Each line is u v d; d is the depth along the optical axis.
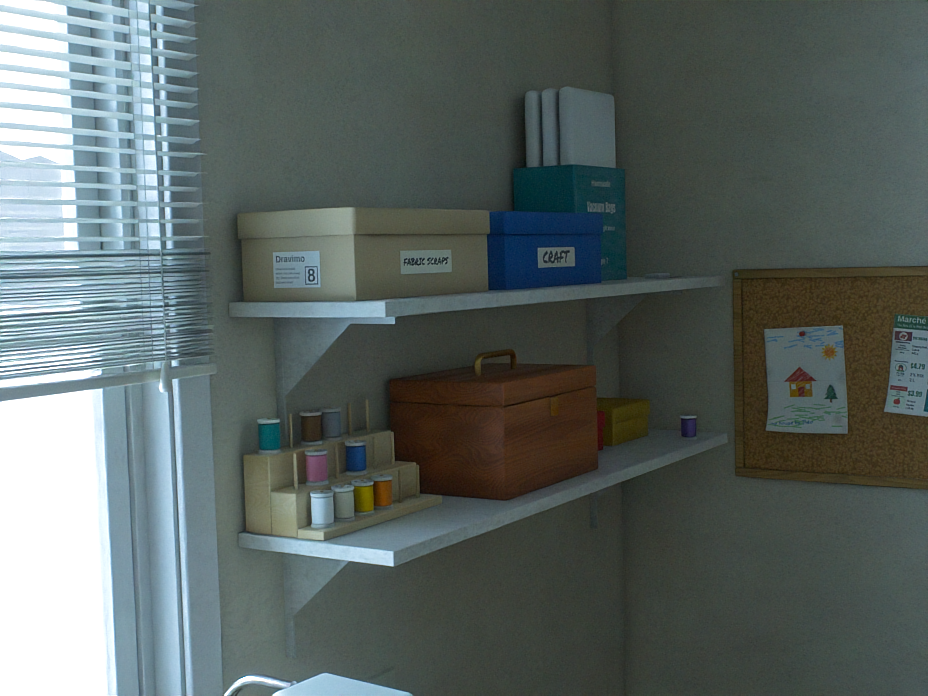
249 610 1.725
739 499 2.547
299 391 1.806
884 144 2.349
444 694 2.128
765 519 2.521
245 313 1.667
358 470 1.785
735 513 2.553
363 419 1.932
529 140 2.266
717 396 2.555
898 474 2.371
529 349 2.349
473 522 1.726
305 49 1.807
